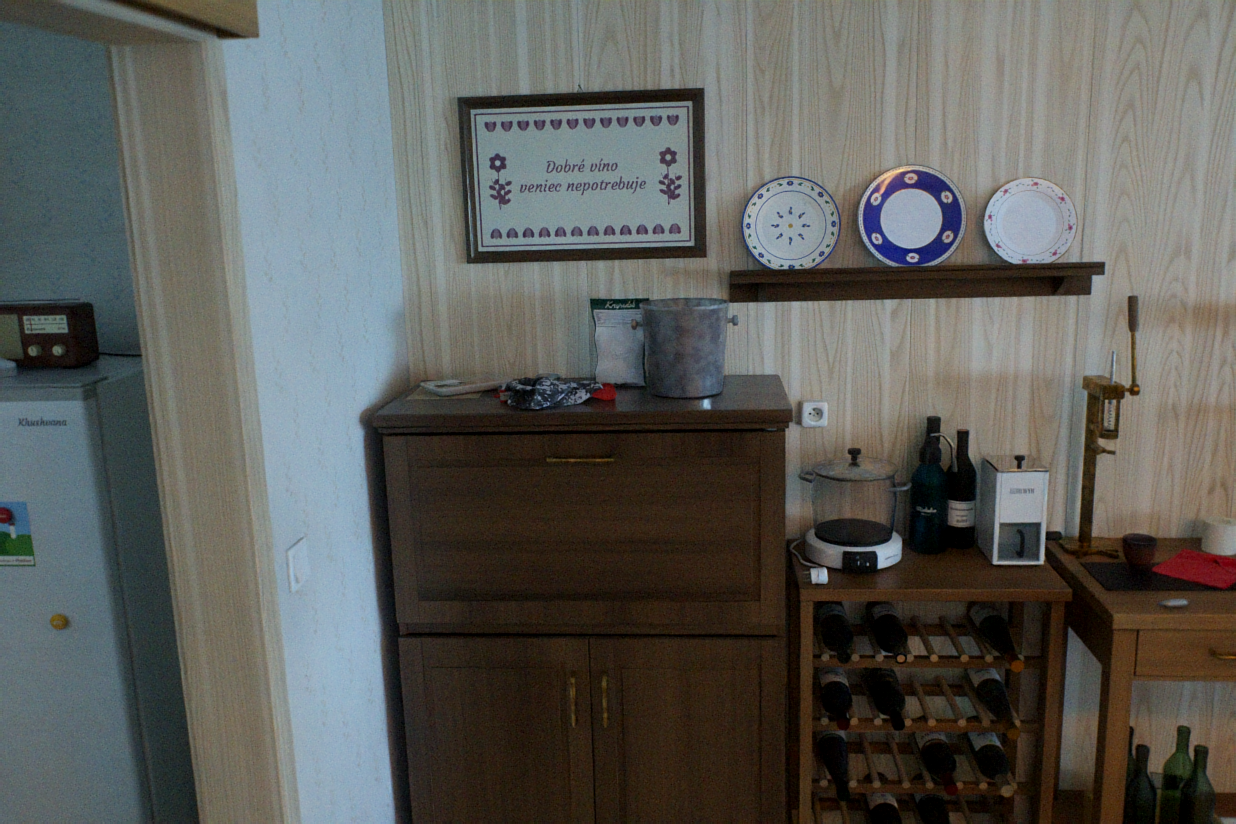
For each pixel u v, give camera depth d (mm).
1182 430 2616
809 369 2660
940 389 2644
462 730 2480
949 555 2590
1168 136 2478
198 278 1708
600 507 2340
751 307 2640
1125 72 2457
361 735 2334
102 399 2262
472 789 2510
